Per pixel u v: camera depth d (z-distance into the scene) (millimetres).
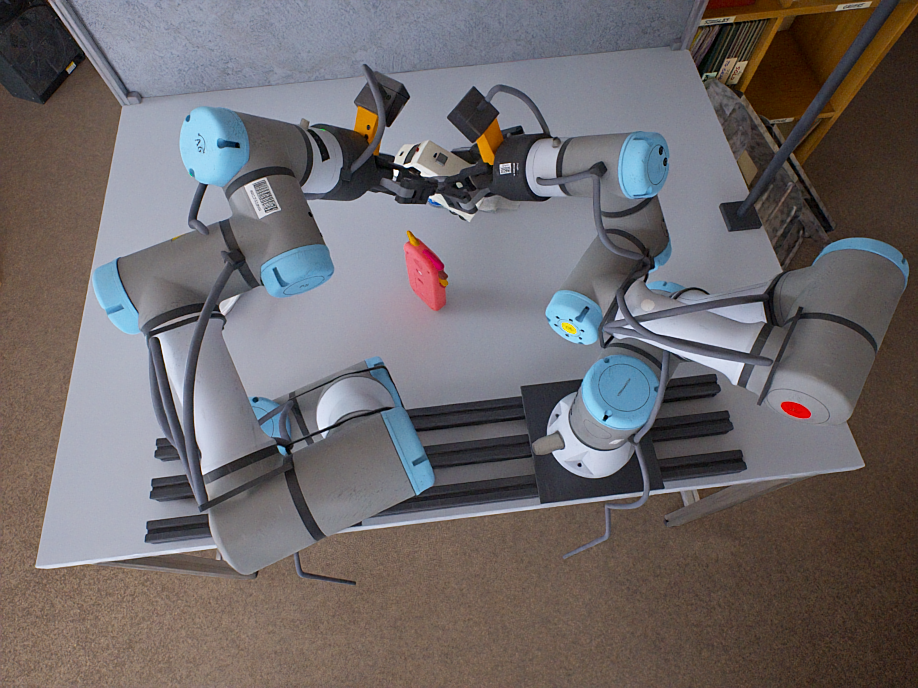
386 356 941
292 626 1512
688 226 1039
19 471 1706
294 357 944
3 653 1499
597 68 1219
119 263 448
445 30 1149
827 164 2140
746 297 507
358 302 986
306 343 954
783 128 1857
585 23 1171
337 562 1577
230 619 1522
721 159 1104
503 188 649
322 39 1136
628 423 638
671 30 1210
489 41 1183
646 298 546
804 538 1578
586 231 1039
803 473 846
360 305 983
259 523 422
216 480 431
